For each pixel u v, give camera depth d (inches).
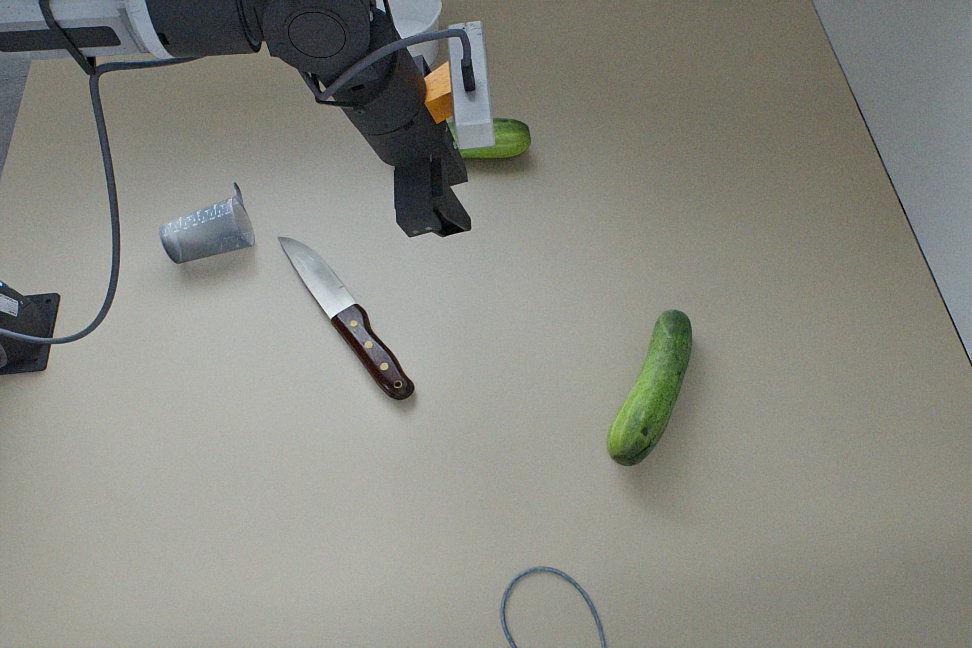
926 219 27.88
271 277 28.70
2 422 26.25
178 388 26.65
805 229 28.97
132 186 30.98
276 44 14.59
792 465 24.67
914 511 23.86
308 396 26.35
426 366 26.75
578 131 31.62
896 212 29.21
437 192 18.74
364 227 29.66
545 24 34.68
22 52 14.58
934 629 22.24
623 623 22.58
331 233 29.57
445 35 15.31
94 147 32.04
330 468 25.11
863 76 31.16
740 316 27.30
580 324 27.35
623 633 22.45
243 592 23.34
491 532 23.96
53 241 29.81
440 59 33.84
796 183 30.01
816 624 22.40
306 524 24.26
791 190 29.85
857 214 29.22
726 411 25.62
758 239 28.82
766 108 31.89
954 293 26.70
